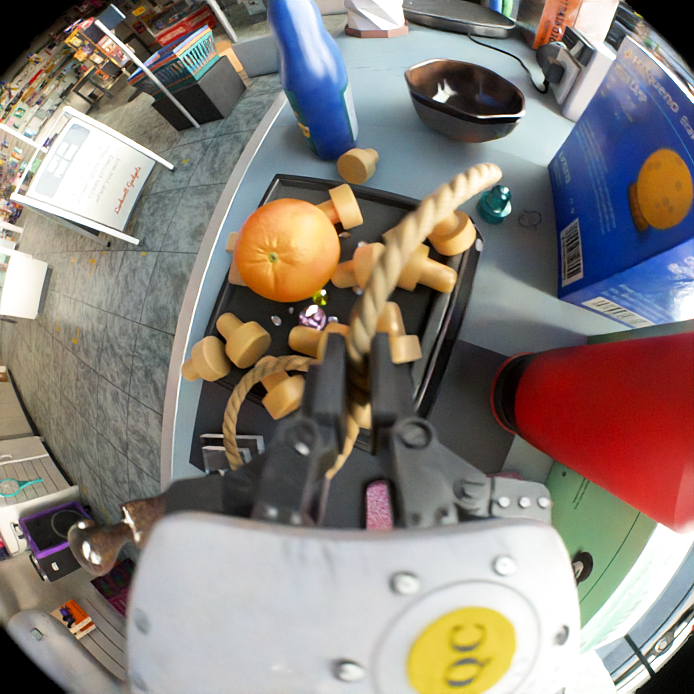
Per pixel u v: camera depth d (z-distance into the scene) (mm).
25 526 402
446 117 165
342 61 129
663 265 72
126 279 970
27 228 1829
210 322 210
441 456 62
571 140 136
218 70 694
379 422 76
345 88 149
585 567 86
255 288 165
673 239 53
